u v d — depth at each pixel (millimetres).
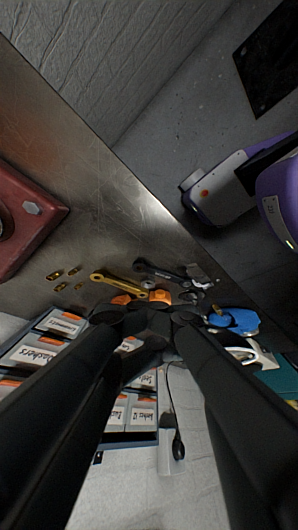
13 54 104
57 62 301
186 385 618
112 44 335
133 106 542
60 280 268
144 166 726
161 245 213
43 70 297
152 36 376
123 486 284
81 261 236
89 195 168
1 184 135
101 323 54
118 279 256
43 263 240
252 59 506
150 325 66
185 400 554
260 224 930
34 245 197
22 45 252
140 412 287
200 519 330
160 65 465
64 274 257
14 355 219
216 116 606
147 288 260
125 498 275
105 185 160
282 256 1104
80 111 424
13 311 344
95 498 251
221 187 595
